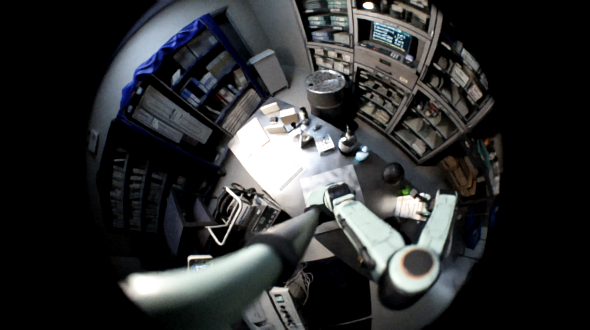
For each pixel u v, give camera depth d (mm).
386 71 652
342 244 525
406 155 1231
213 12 590
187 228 684
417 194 225
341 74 1046
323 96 1076
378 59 613
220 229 1496
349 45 665
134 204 556
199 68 1180
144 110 528
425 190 988
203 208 1115
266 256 65
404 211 392
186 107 1358
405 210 386
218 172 1905
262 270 51
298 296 890
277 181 740
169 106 821
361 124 1571
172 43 356
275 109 912
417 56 357
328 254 1195
